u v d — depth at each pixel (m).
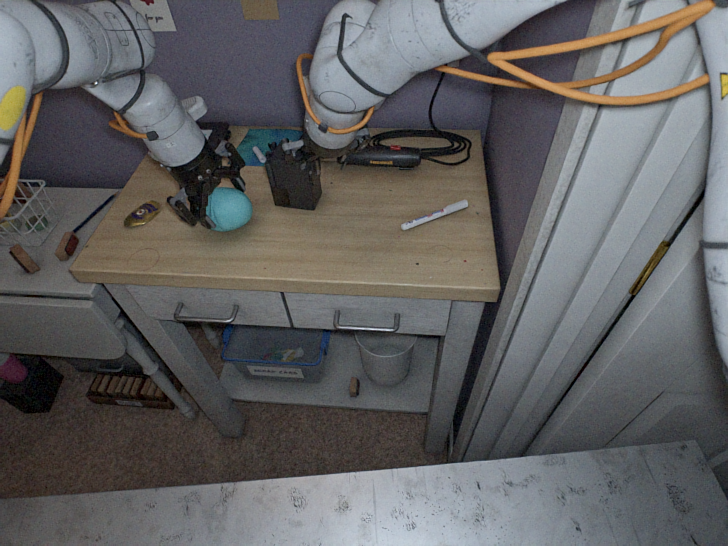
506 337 0.694
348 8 0.418
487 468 0.597
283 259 0.773
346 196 0.874
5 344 1.108
